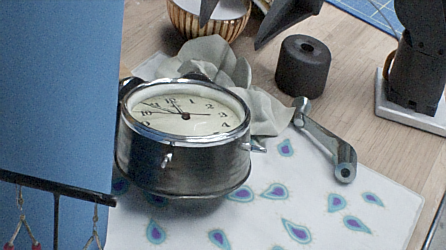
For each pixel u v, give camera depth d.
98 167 0.426
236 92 0.622
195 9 0.721
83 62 0.373
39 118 0.375
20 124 0.374
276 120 0.653
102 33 0.376
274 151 0.619
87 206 0.432
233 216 0.542
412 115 0.693
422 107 0.695
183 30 0.704
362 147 0.652
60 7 0.347
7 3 0.338
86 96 0.386
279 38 0.793
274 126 0.612
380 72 0.751
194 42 0.696
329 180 0.601
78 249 0.443
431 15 0.639
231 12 0.732
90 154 0.412
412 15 0.645
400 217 0.580
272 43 0.780
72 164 0.403
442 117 0.701
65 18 0.351
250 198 0.562
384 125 0.690
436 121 0.693
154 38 0.737
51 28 0.350
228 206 0.550
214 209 0.544
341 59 0.782
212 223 0.530
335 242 0.541
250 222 0.540
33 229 0.413
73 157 0.401
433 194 0.616
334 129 0.667
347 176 0.596
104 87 0.399
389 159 0.645
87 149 0.407
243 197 0.562
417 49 0.657
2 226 0.410
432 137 0.690
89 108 0.393
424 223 0.581
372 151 0.650
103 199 0.349
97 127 0.407
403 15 0.658
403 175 0.630
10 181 0.349
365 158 0.639
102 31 0.375
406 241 0.558
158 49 0.721
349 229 0.556
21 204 0.362
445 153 0.671
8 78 0.359
